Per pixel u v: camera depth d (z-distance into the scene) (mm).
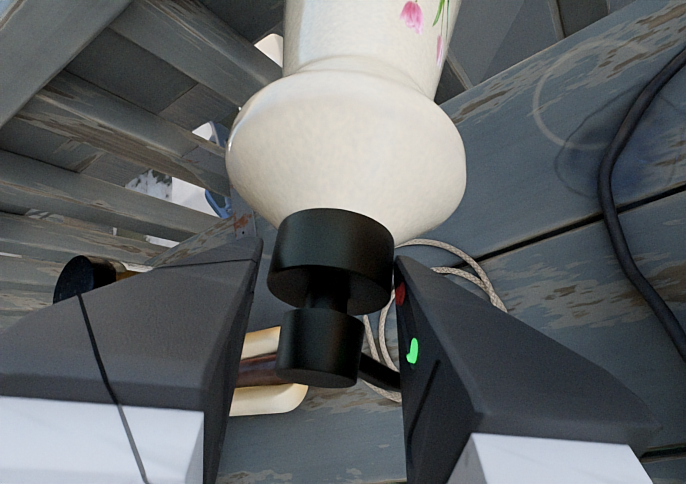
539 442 57
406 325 96
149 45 290
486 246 298
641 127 264
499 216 298
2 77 253
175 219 542
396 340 318
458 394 62
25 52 241
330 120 97
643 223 253
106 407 51
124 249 601
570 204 276
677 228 244
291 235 103
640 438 59
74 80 339
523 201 292
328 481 322
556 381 64
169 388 50
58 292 389
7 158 401
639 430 58
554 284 271
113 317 61
